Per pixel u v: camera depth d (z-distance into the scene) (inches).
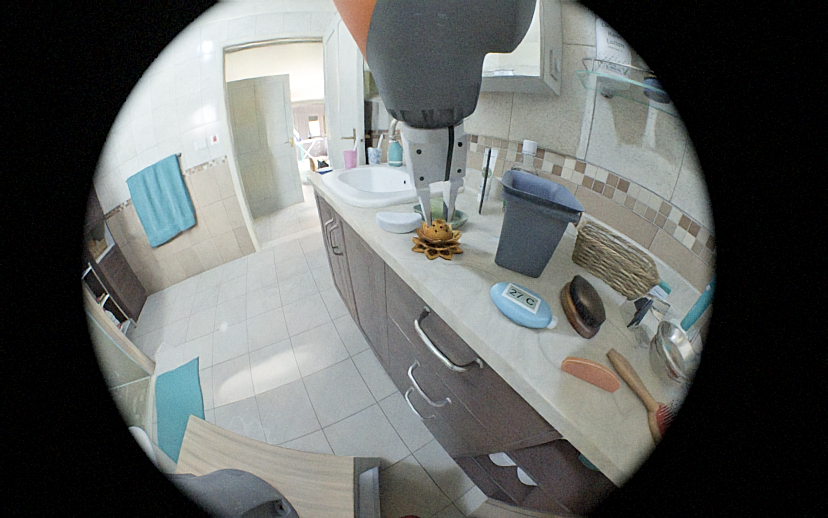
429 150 7.99
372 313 27.90
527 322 8.46
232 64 66.74
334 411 31.33
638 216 10.66
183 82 25.08
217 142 44.88
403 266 12.95
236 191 58.06
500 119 20.10
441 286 11.43
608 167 11.93
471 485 19.67
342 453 24.88
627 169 10.24
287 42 39.69
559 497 5.65
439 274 12.28
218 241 62.04
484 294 10.87
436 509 16.72
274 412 29.09
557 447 9.37
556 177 17.43
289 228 91.30
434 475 21.96
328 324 48.36
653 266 8.48
